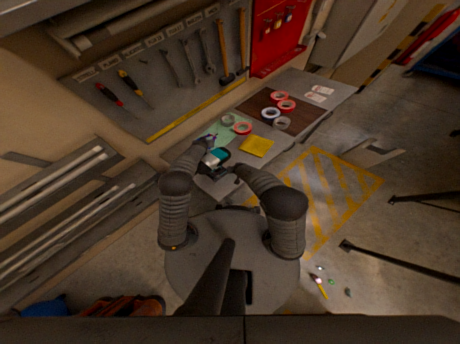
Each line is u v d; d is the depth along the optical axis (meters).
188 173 0.426
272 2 0.708
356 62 1.892
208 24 0.601
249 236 0.626
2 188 0.585
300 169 1.798
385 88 2.164
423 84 2.121
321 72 1.669
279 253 0.446
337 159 1.800
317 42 1.245
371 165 1.605
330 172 1.744
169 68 0.633
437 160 1.671
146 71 0.586
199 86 0.803
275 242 0.410
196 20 0.564
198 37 0.614
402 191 1.579
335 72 2.123
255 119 1.075
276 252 0.464
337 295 1.295
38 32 0.378
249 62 0.929
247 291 0.657
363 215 1.525
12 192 0.586
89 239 1.061
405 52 1.672
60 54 0.427
